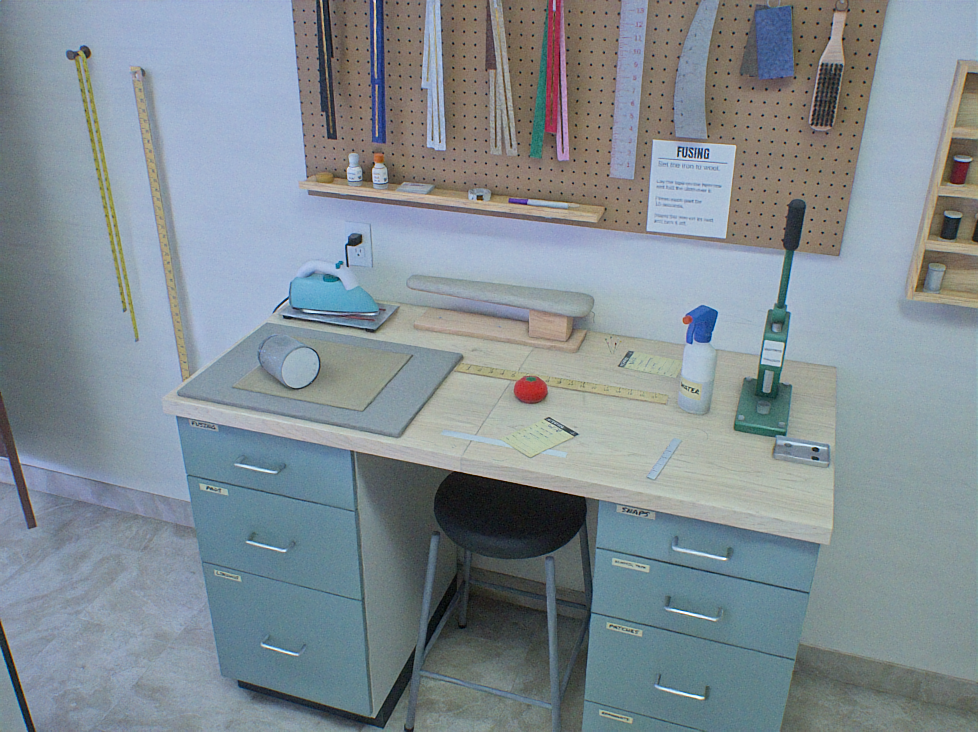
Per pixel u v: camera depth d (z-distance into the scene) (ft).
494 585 8.167
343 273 7.317
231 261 8.207
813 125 5.978
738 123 6.232
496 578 8.804
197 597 8.936
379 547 6.856
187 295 8.542
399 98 6.935
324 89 6.939
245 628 7.263
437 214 7.348
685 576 5.672
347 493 6.276
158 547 9.593
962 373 6.564
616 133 6.396
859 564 7.511
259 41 7.185
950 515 7.069
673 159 6.476
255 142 7.594
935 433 6.822
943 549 7.213
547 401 6.345
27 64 7.982
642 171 6.586
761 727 6.007
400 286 7.755
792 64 5.831
